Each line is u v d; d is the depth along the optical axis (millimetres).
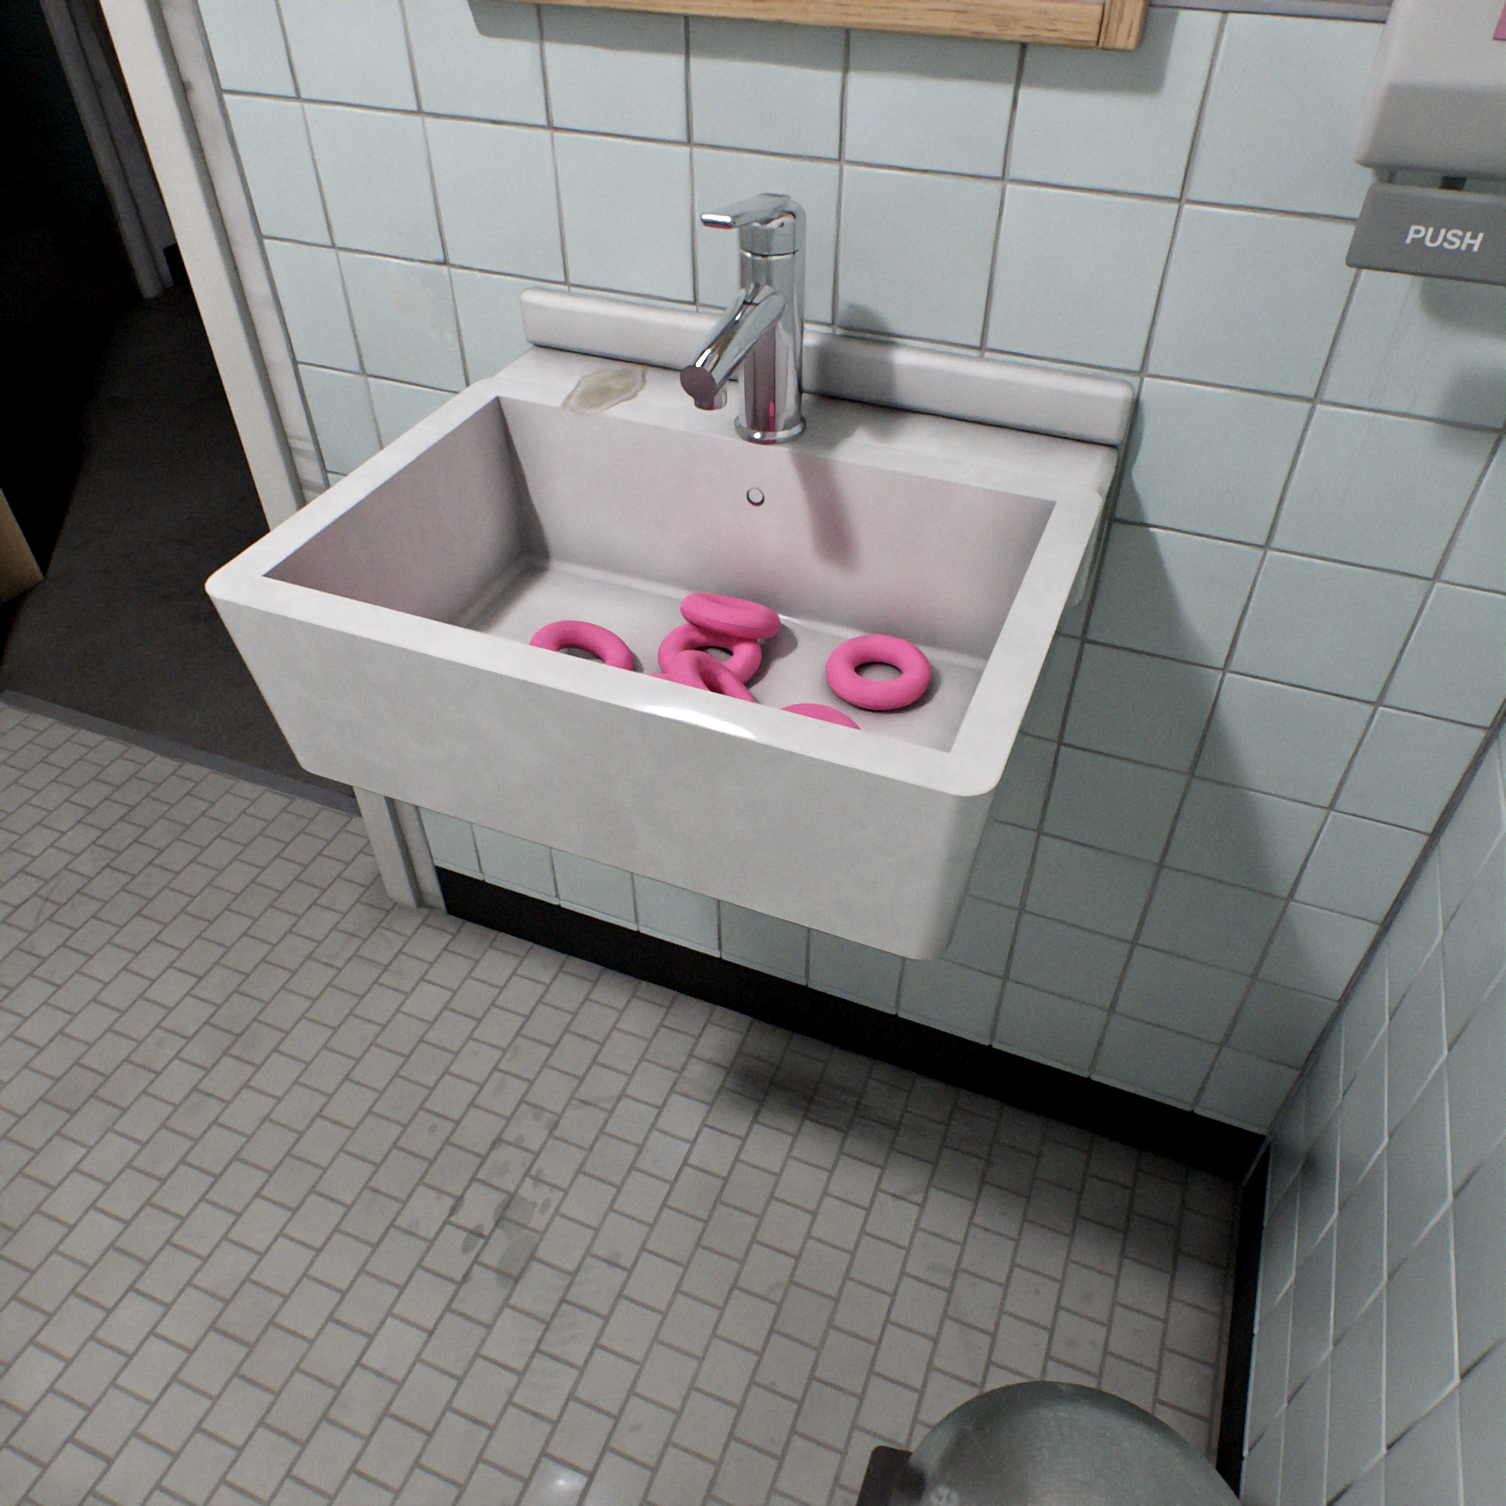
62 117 2904
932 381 834
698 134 805
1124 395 790
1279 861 1006
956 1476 754
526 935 1550
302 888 1630
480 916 1565
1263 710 919
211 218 1001
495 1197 1292
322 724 736
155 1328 1187
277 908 1603
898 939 658
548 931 1523
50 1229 1265
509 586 931
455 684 652
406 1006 1482
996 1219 1273
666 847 683
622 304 898
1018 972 1224
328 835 1706
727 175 816
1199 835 1021
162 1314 1198
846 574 856
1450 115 575
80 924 1582
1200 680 924
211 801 1759
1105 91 698
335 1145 1338
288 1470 1092
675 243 862
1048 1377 1152
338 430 1108
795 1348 1173
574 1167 1318
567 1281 1223
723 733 593
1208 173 704
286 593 684
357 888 1630
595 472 889
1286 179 691
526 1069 1413
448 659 638
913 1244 1252
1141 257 748
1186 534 855
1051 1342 1177
